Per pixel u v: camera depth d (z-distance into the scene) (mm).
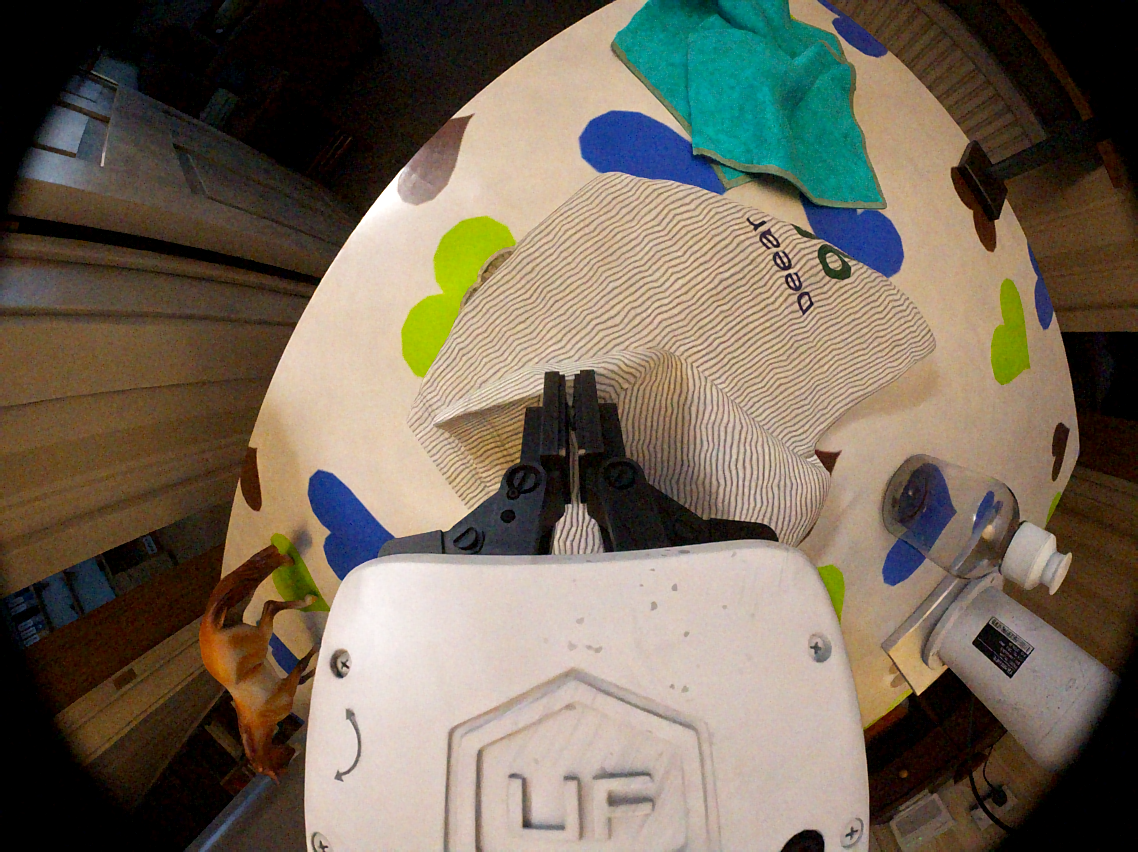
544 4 738
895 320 129
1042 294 111
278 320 274
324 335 190
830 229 147
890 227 139
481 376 173
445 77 840
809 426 162
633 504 76
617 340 162
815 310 143
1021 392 133
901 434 159
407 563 52
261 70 417
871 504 168
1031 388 129
